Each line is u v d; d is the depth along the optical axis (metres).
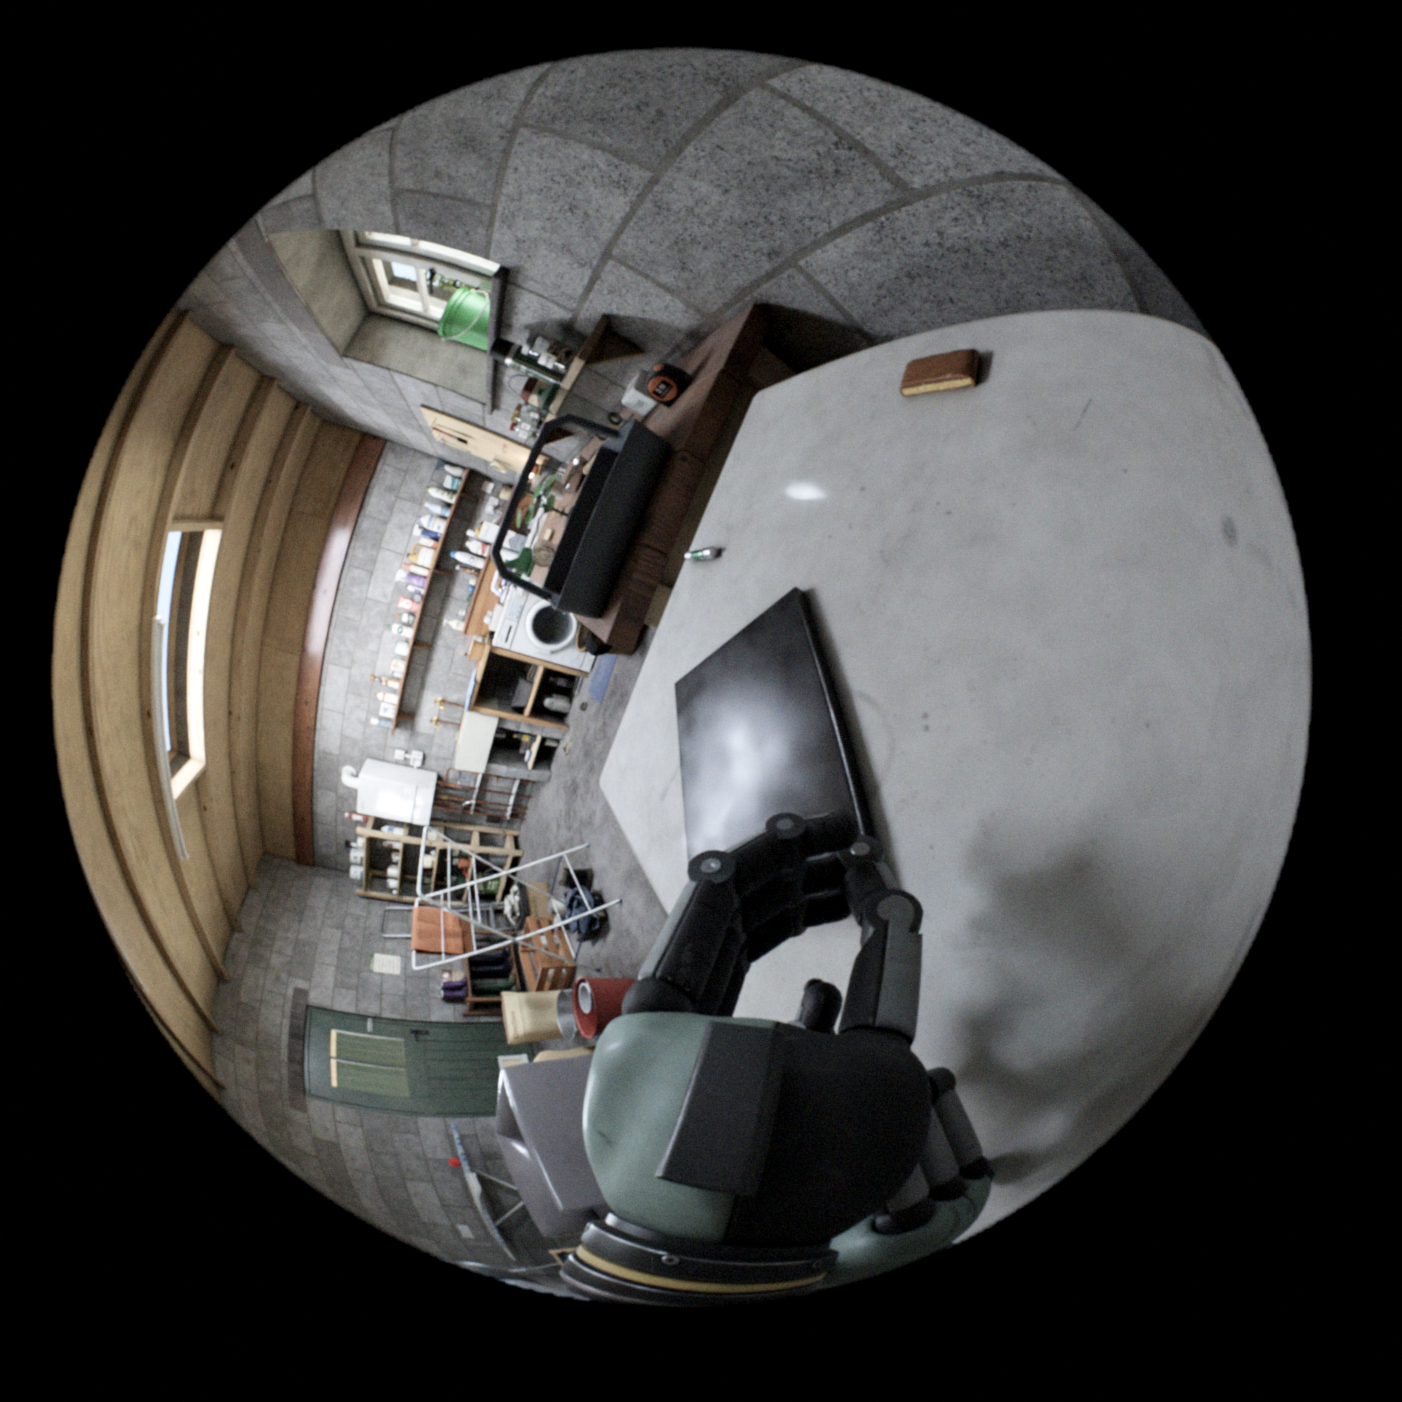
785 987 0.210
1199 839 0.062
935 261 0.261
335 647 2.714
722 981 0.109
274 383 1.151
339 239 0.420
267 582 2.191
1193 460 0.069
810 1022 0.130
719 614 0.389
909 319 0.383
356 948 2.504
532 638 2.903
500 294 0.561
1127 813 0.097
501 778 3.722
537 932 1.733
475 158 0.192
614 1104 0.059
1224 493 0.054
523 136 0.165
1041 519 0.154
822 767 0.232
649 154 0.218
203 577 1.271
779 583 0.325
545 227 0.379
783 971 0.216
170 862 0.979
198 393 0.609
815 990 0.140
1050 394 0.145
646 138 0.188
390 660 2.986
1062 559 0.143
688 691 0.381
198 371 0.516
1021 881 0.129
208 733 1.631
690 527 0.620
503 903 3.744
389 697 2.951
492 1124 1.621
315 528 2.348
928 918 0.159
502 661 3.476
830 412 0.318
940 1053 0.120
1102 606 0.123
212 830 1.558
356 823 3.178
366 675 2.914
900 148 0.112
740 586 0.371
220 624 1.629
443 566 2.982
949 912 0.151
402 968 2.611
